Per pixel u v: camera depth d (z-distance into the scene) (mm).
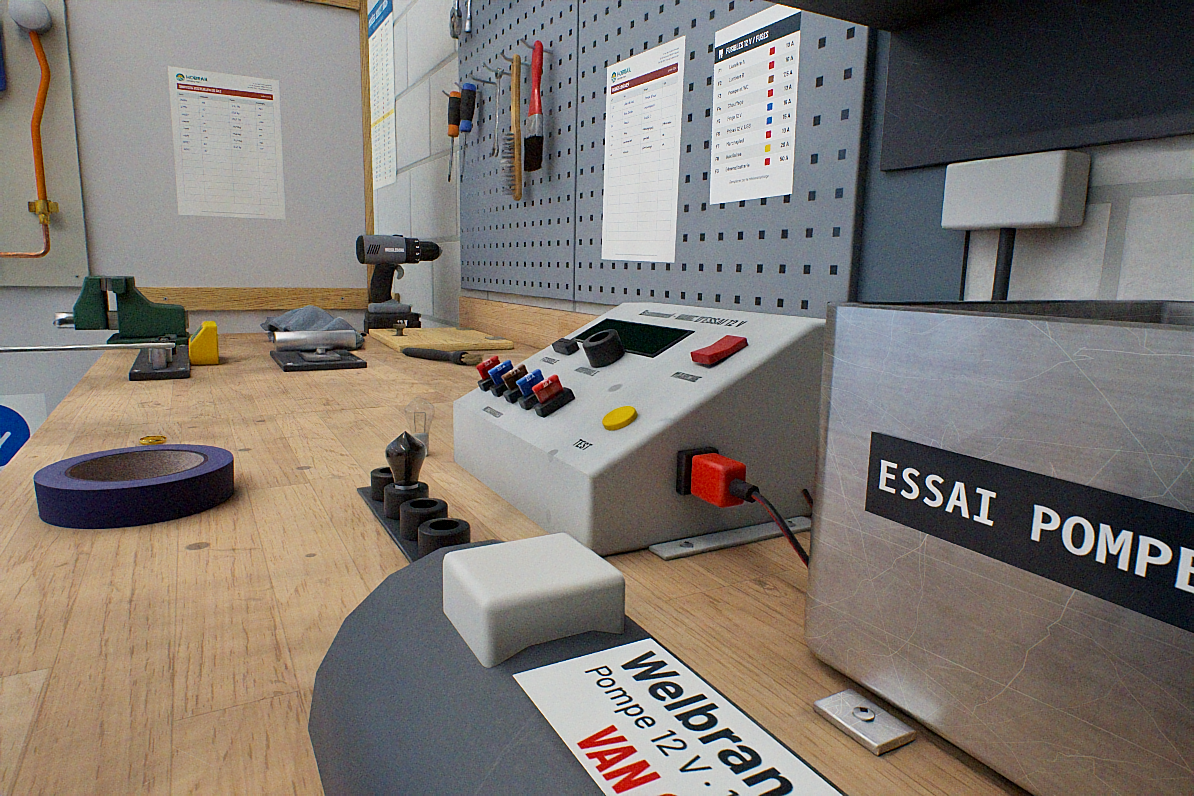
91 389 904
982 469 230
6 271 1422
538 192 1410
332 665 156
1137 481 192
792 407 465
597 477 403
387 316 1680
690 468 423
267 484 537
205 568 389
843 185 759
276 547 420
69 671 290
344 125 1688
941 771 243
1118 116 537
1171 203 524
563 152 1307
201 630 325
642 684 114
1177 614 186
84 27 1435
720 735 102
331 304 1723
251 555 408
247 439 670
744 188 891
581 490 409
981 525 231
